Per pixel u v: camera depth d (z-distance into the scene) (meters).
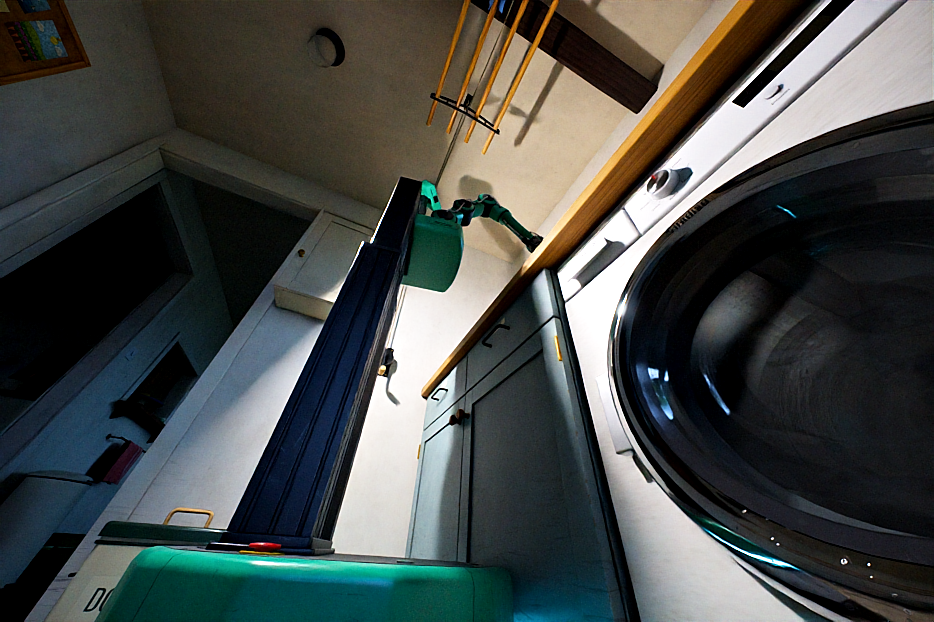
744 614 0.270
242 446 1.053
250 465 1.031
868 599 0.191
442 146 1.843
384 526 1.088
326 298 1.362
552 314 0.662
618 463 0.433
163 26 1.477
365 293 0.693
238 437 1.063
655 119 0.507
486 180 1.995
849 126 0.277
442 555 0.799
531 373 0.678
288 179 1.982
